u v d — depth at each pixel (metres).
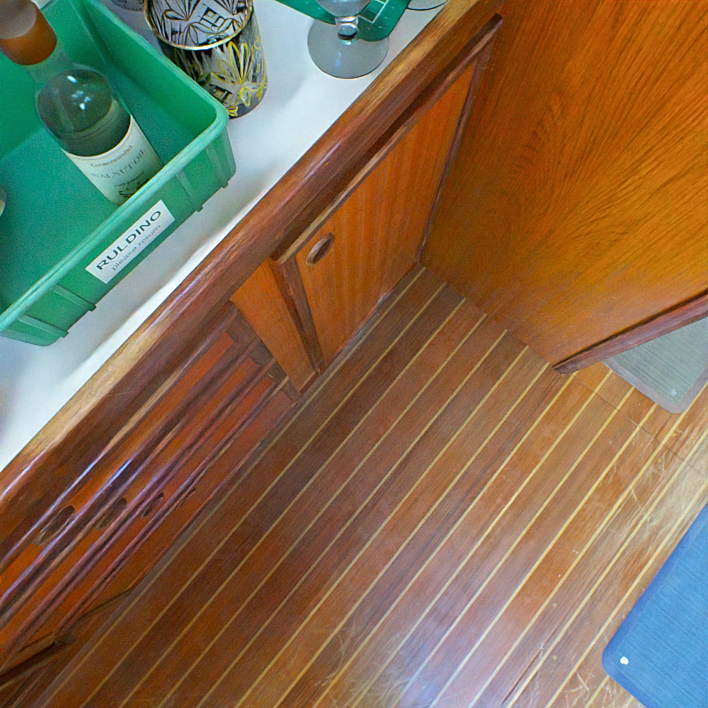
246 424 0.953
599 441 1.335
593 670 1.235
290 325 0.821
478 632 1.254
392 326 1.399
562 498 1.310
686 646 1.239
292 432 1.349
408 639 1.253
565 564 1.280
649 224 0.749
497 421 1.348
